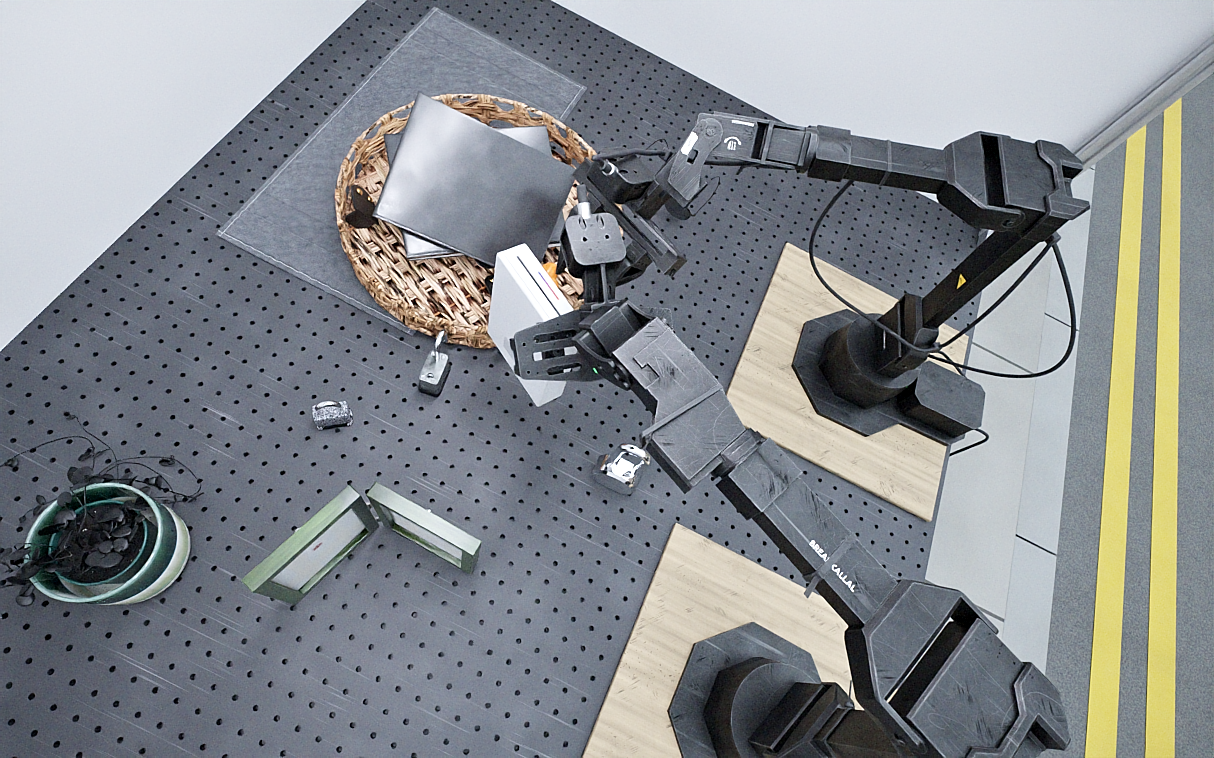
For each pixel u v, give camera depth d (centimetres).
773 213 113.1
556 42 117.7
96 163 77.5
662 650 80.0
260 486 78.1
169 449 77.5
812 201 116.2
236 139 95.7
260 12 90.4
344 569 76.5
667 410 45.0
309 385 84.0
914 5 97.1
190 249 87.6
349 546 76.4
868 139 64.1
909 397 98.1
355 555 77.4
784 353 101.1
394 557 78.2
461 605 77.8
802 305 105.5
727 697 73.4
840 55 107.8
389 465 82.3
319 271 90.0
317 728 69.9
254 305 86.5
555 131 102.6
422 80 107.0
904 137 115.1
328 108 101.3
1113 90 95.5
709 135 62.3
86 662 67.8
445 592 78.0
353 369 86.1
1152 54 89.9
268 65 96.9
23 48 63.8
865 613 42.2
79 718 65.9
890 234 117.3
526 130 92.6
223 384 81.7
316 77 103.1
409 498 81.3
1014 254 69.8
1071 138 103.5
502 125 107.0
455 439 85.4
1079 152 102.4
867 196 119.7
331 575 76.0
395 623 75.5
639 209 64.2
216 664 70.2
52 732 65.0
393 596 76.6
